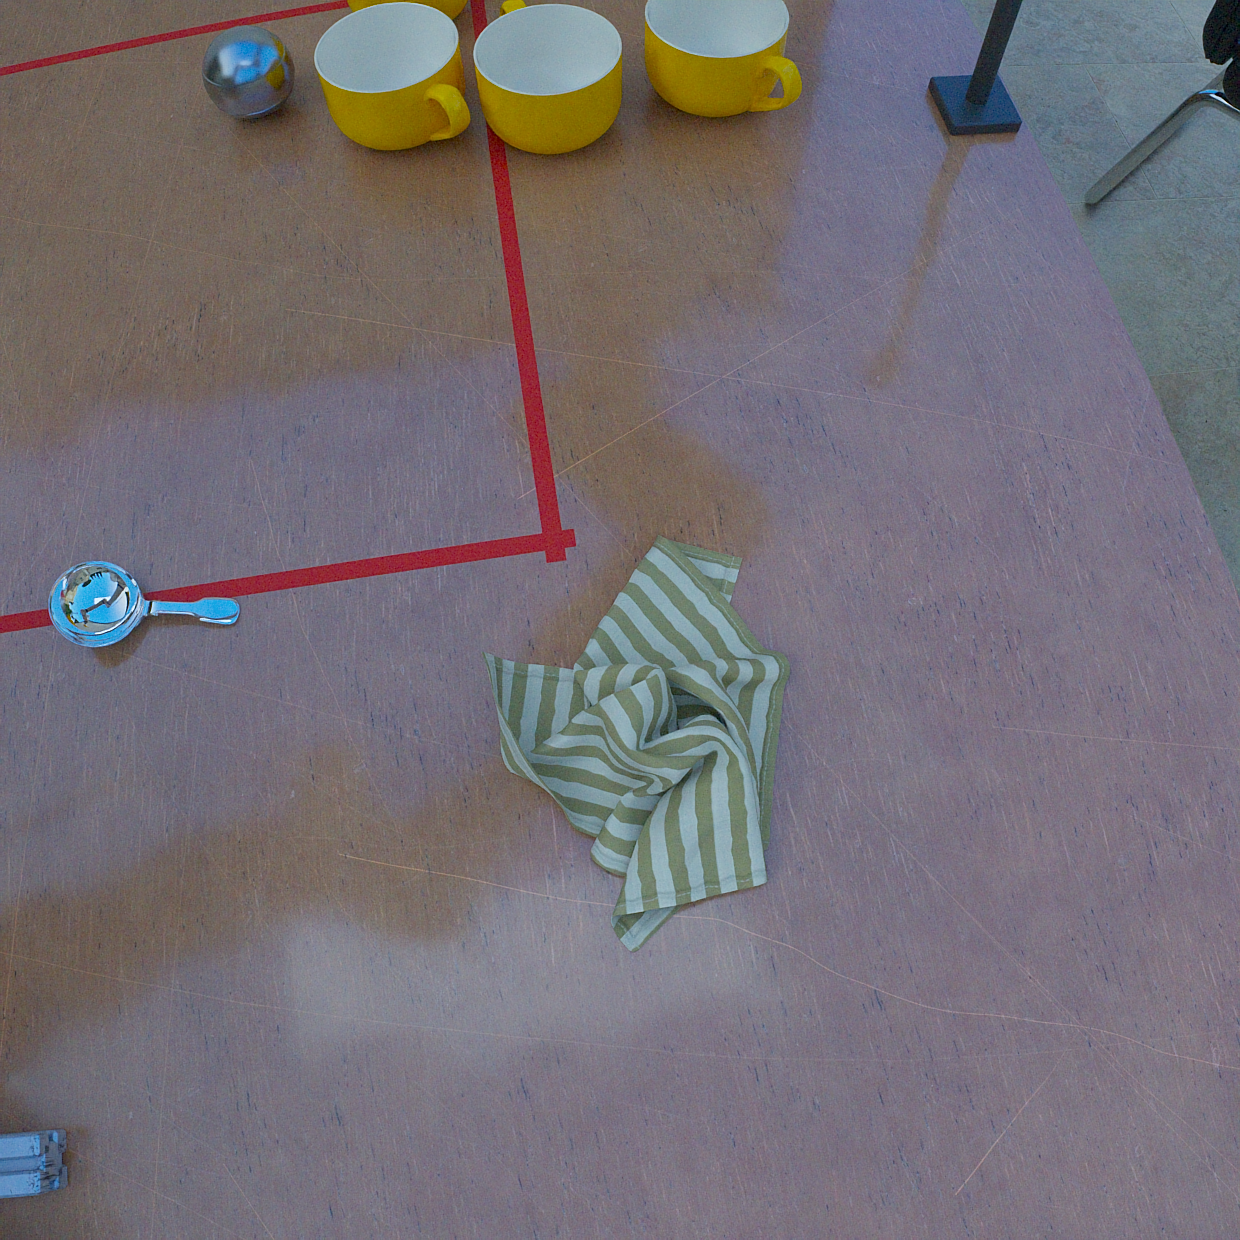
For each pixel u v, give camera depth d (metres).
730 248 0.715
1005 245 0.720
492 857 0.548
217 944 0.526
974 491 0.638
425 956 0.526
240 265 0.710
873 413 0.660
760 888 0.542
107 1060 0.500
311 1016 0.513
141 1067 0.499
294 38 0.814
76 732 0.572
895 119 0.772
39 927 0.527
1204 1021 0.511
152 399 0.664
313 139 0.762
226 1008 0.513
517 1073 0.503
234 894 0.537
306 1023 0.511
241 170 0.750
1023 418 0.660
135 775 0.563
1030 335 0.688
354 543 0.621
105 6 0.841
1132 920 0.533
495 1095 0.499
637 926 0.533
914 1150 0.488
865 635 0.599
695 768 0.547
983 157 0.757
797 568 0.616
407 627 0.600
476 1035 0.511
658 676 0.534
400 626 0.600
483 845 0.550
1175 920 0.533
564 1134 0.492
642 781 0.547
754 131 0.764
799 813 0.558
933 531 0.626
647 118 0.769
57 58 0.813
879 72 0.795
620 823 0.534
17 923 0.527
